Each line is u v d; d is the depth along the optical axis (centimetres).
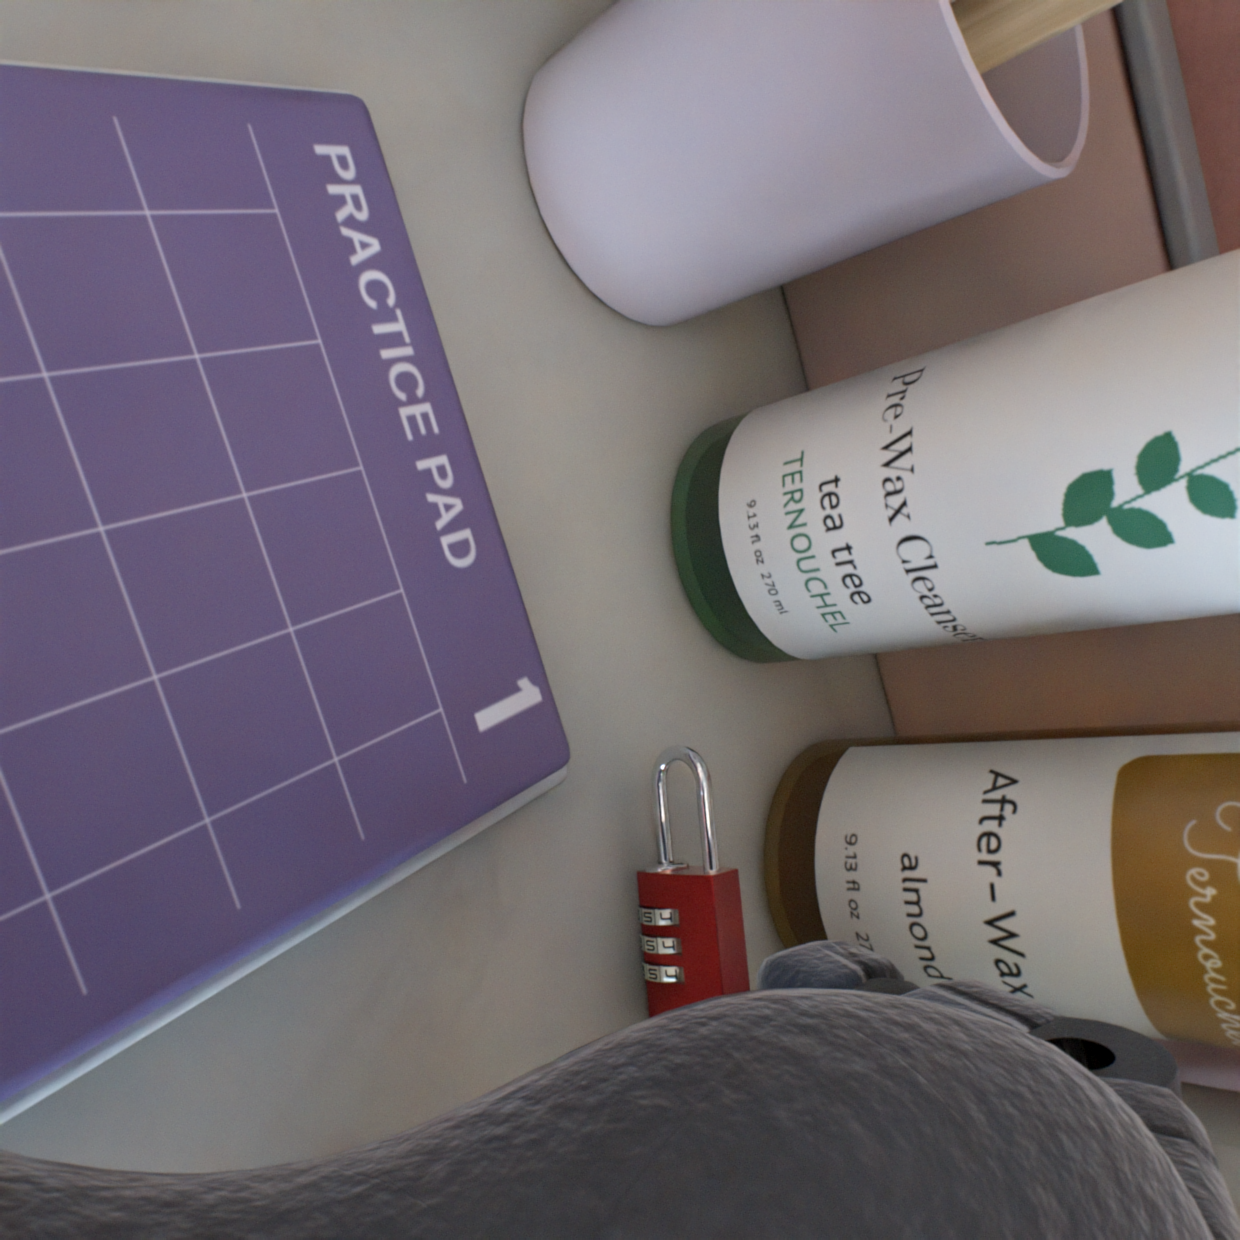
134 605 12.5
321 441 14.7
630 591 21.0
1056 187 21.7
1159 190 20.4
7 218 12.0
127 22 14.9
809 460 19.5
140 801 12.3
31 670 11.6
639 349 22.2
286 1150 14.4
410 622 15.4
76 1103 12.6
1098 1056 9.9
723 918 18.5
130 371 12.9
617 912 19.6
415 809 15.0
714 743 22.3
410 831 14.9
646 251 19.7
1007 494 16.7
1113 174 21.0
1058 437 16.1
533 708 16.9
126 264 13.0
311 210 15.1
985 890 19.0
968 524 17.3
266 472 14.0
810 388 26.8
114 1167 12.8
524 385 19.6
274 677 13.7
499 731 16.3
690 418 23.2
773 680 24.2
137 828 12.2
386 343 15.7
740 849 22.5
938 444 17.5
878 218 17.7
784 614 20.7
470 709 16.0
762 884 22.9
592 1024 18.8
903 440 18.1
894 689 27.5
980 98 15.0
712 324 24.3
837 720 26.0
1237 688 21.9
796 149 16.7
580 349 20.9
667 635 21.7
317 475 14.6
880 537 18.4
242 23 16.2
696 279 20.1
